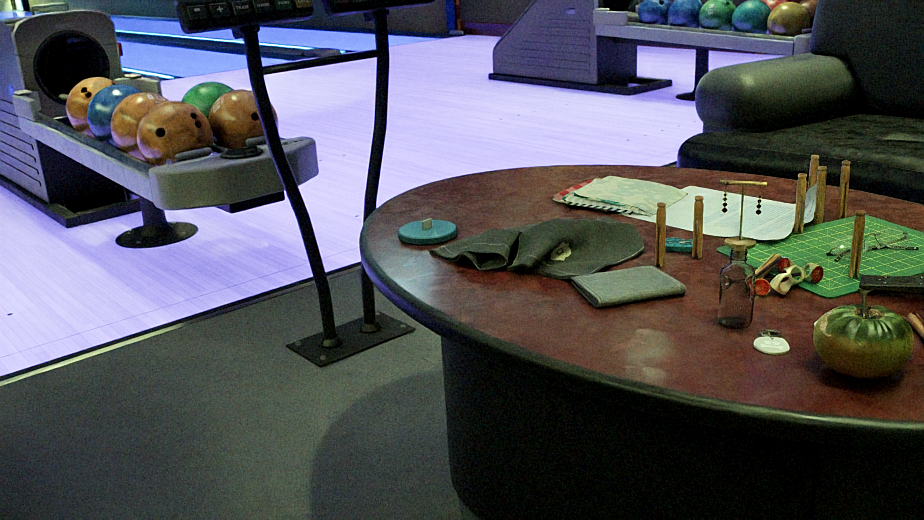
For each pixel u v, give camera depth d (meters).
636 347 0.990
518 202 1.552
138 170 2.545
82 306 2.627
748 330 1.014
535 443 1.295
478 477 1.432
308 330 2.383
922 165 1.985
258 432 1.891
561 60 5.788
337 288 2.663
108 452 1.845
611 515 1.212
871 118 2.448
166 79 7.676
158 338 2.387
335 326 2.263
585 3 5.512
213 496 1.675
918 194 1.969
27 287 2.809
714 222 1.386
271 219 3.366
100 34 3.575
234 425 1.925
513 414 1.316
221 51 9.606
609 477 1.194
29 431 1.945
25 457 1.841
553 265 1.236
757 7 4.657
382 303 2.532
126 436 1.904
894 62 2.438
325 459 1.777
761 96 2.370
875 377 0.866
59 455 1.843
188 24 1.813
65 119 3.564
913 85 2.411
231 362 2.223
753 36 4.650
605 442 1.182
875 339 0.849
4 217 3.620
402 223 1.475
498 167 3.922
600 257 1.257
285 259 2.923
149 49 10.026
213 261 2.945
